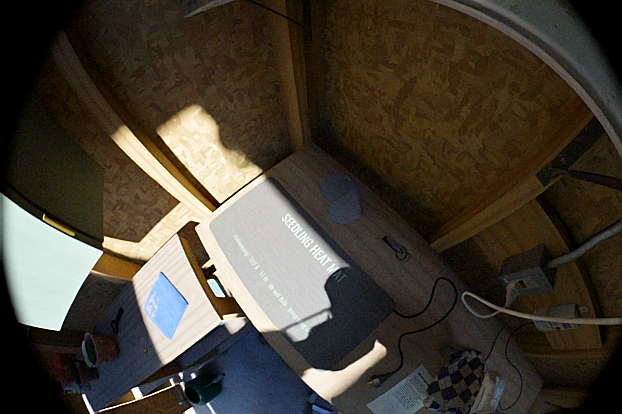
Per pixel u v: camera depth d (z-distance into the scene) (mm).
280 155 721
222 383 917
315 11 291
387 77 348
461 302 411
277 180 581
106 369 223
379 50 307
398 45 268
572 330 131
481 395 174
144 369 274
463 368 315
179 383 855
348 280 451
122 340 299
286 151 729
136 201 370
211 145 468
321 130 684
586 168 100
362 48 331
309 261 473
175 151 390
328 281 451
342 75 439
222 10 211
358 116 514
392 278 453
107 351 226
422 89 307
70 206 94
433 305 416
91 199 142
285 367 1012
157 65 211
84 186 131
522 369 267
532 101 144
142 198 383
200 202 474
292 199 548
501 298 429
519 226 238
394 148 492
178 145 386
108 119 159
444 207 472
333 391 332
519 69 131
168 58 218
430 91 296
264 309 421
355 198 538
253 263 470
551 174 132
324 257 477
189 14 119
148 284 395
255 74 401
